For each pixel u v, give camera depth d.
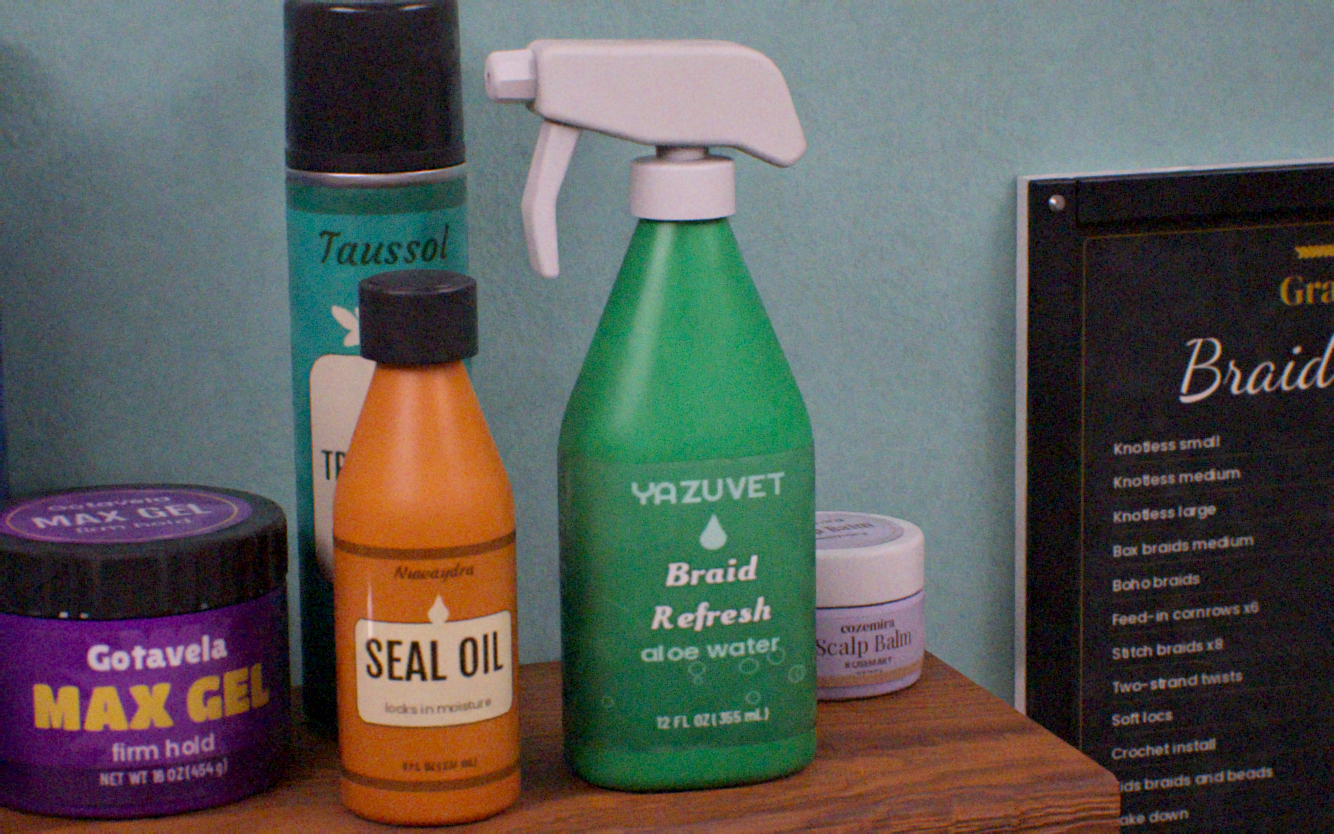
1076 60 1.313
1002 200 1.315
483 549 1.092
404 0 1.155
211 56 1.223
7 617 1.111
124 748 1.109
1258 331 1.342
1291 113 1.341
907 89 1.297
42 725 1.112
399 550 1.085
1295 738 1.377
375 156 1.155
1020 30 1.305
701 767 1.132
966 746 1.180
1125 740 1.357
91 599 1.100
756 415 1.120
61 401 1.229
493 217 1.261
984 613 1.342
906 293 1.311
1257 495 1.354
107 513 1.148
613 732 1.130
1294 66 1.338
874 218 1.302
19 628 1.109
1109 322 1.324
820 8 1.282
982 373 1.325
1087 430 1.329
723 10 1.272
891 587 1.230
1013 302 1.323
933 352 1.318
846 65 1.288
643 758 1.130
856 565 1.223
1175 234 1.325
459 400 1.093
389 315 1.083
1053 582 1.329
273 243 1.241
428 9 1.155
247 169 1.233
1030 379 1.315
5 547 1.108
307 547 1.193
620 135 1.106
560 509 1.138
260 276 1.241
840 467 1.315
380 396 1.092
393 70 1.152
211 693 1.116
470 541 1.089
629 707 1.127
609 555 1.119
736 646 1.128
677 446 1.112
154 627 1.104
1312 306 1.346
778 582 1.130
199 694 1.114
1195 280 1.331
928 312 1.314
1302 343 1.348
